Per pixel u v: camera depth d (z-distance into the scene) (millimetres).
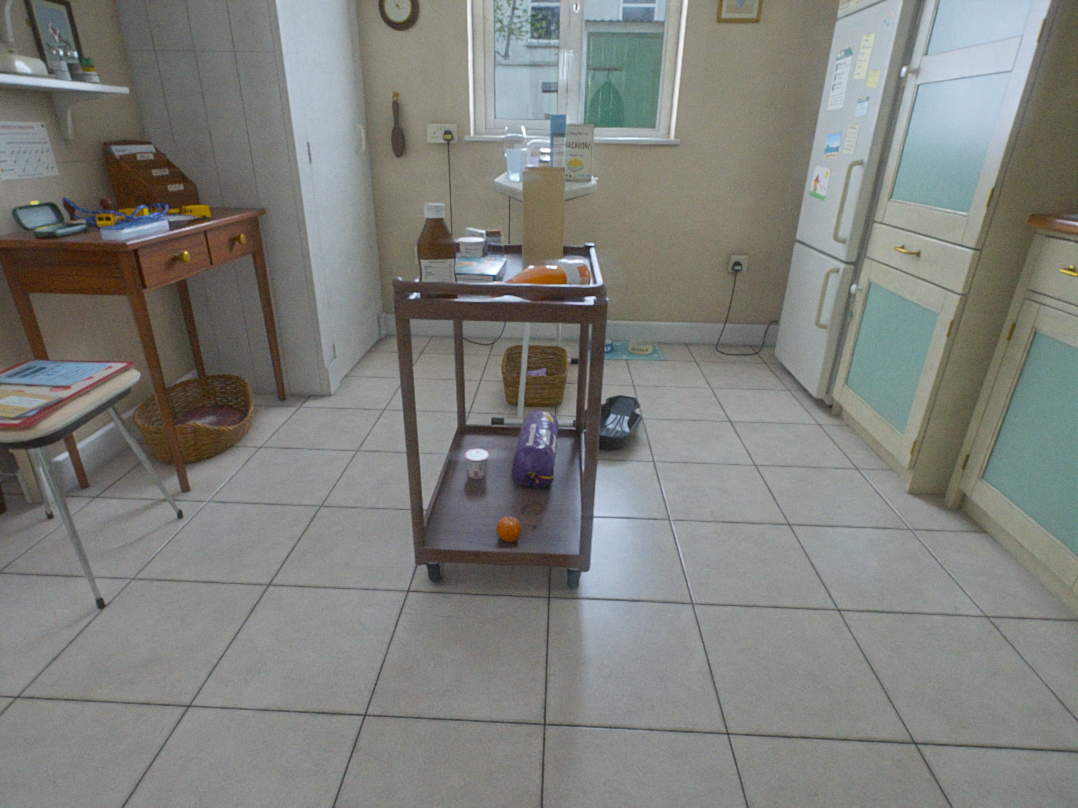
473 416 2457
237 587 1519
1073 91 1491
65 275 1643
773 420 2468
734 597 1514
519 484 1726
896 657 1347
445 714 1197
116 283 1645
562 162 2013
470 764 1103
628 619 1440
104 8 2012
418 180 3102
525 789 1063
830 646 1373
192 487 1938
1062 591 1513
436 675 1282
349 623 1414
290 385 2614
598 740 1151
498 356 3122
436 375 2865
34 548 1646
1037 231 1578
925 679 1293
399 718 1188
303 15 2250
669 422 2435
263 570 1579
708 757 1123
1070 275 1467
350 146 2788
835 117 2423
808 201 2662
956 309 1724
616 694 1246
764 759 1121
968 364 1785
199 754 1112
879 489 1994
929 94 1897
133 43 2106
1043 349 1555
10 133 1684
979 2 1680
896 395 2026
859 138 2220
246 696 1228
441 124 2954
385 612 1448
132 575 1553
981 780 1091
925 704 1236
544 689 1255
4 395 1361
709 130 2947
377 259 3251
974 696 1256
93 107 1979
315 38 2363
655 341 3377
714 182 3042
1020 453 1621
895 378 2035
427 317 1204
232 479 1986
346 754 1117
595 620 1435
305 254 2379
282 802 1035
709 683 1275
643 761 1113
